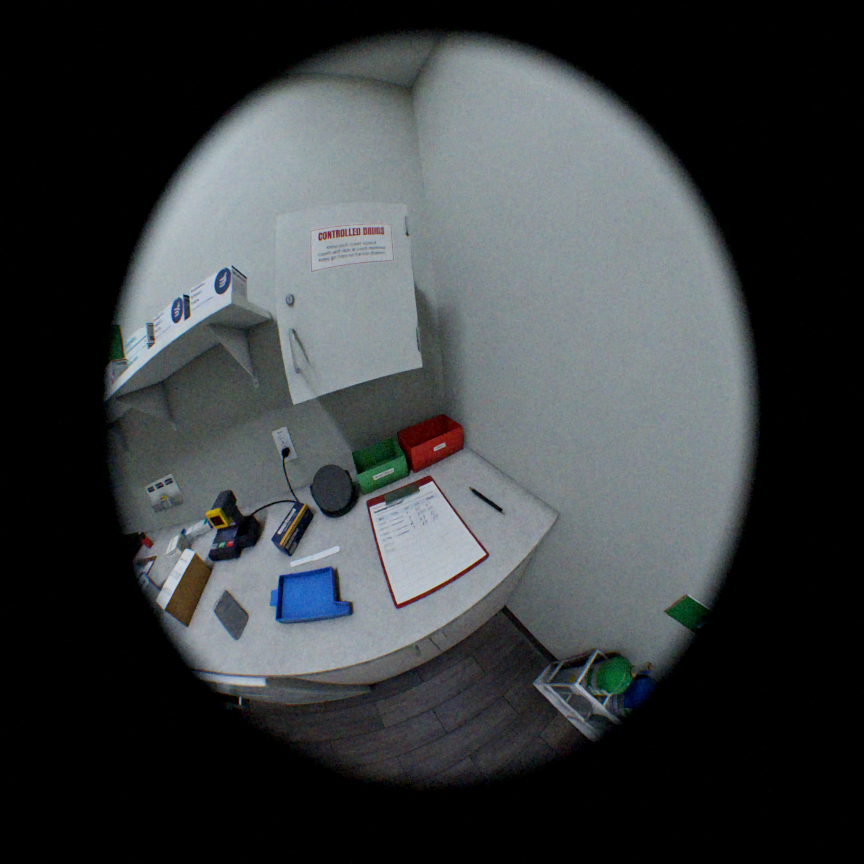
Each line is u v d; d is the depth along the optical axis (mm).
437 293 657
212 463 337
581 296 235
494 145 201
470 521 426
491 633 611
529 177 197
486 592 262
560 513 375
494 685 336
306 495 533
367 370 396
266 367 428
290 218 202
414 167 437
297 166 228
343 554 354
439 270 603
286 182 240
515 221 287
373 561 345
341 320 339
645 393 163
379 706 254
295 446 537
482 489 517
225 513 230
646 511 157
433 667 478
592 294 213
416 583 295
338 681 197
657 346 126
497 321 449
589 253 185
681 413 98
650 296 113
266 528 375
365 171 366
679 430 102
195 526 219
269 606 179
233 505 276
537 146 133
